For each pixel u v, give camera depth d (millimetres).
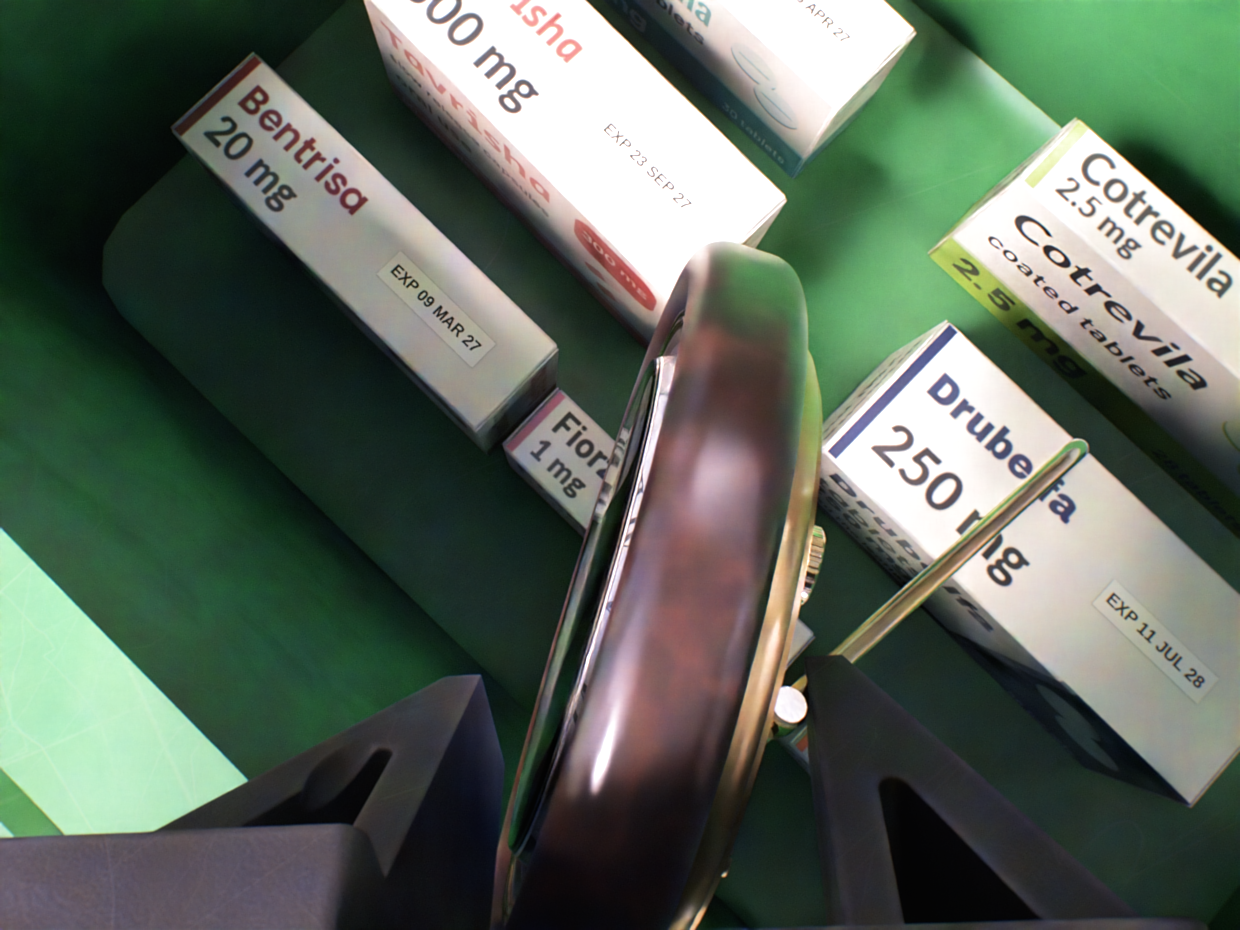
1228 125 314
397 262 291
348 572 302
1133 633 285
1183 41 305
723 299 132
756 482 116
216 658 184
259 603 224
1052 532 289
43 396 226
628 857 107
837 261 357
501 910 143
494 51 296
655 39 361
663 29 351
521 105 294
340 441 346
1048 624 285
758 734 117
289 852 89
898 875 125
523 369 287
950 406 294
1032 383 351
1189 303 284
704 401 120
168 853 90
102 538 189
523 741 297
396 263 291
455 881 116
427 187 359
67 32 283
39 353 248
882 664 337
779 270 143
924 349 296
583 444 296
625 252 288
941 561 140
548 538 342
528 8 299
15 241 305
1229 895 325
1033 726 335
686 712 108
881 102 365
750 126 355
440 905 110
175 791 157
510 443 296
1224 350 282
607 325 352
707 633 109
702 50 341
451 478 344
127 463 232
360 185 294
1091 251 288
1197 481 336
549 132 293
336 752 119
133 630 169
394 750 117
